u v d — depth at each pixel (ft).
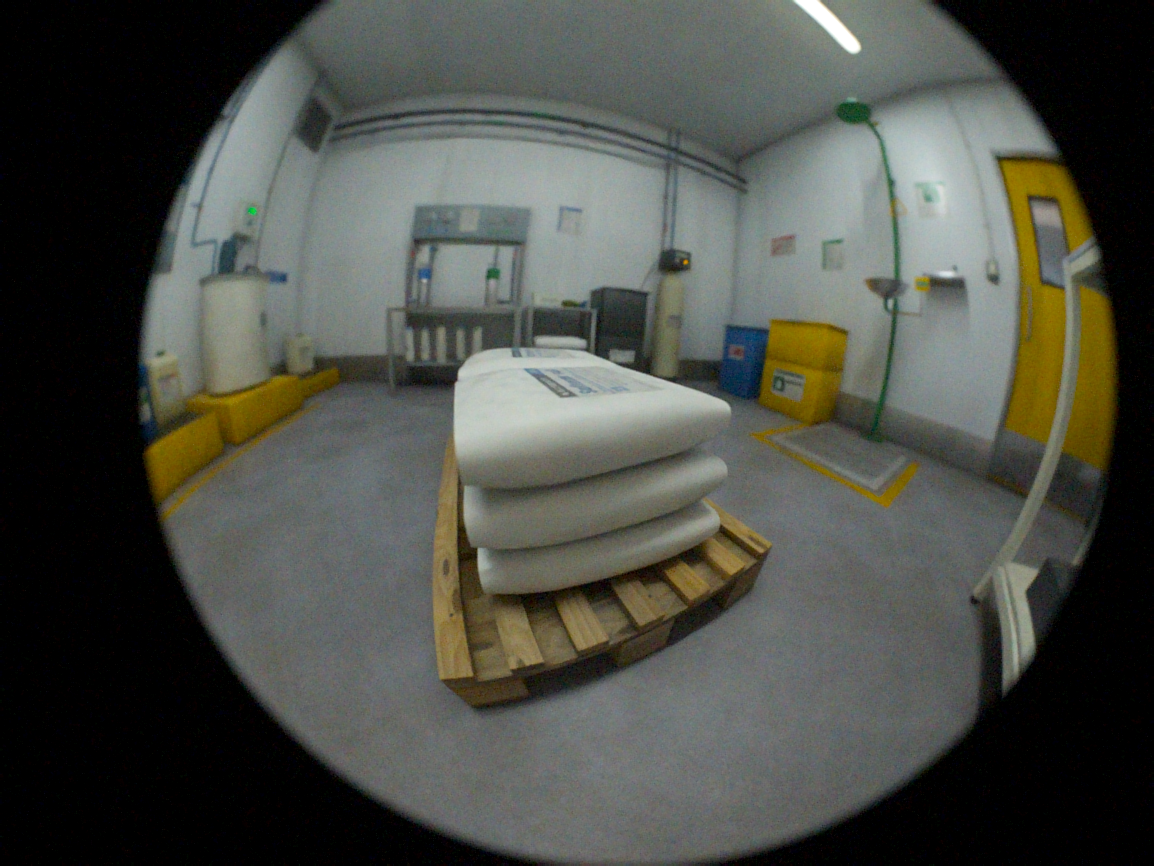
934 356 3.539
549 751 0.471
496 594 1.008
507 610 0.934
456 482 1.855
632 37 3.208
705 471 1.339
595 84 5.025
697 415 1.253
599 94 5.485
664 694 0.852
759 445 4.327
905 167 3.105
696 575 1.268
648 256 8.119
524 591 0.968
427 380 6.481
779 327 6.291
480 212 5.842
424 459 2.863
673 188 7.843
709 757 0.449
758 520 2.409
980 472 2.341
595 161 6.740
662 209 7.898
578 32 2.998
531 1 1.813
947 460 3.129
